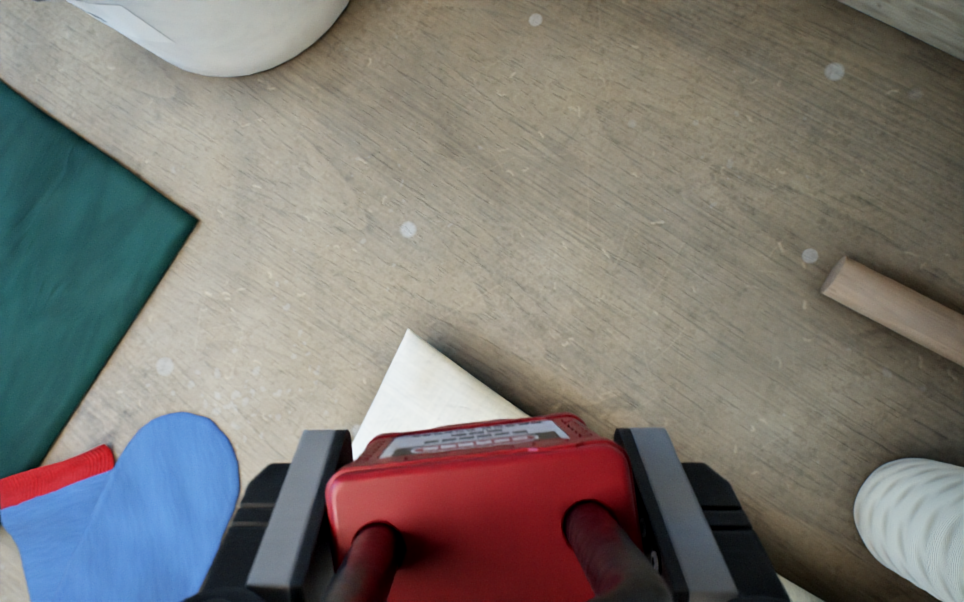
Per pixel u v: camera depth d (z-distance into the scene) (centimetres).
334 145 48.6
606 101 44.8
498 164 46.0
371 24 48.8
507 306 45.0
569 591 9.6
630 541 7.9
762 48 43.1
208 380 48.9
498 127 46.2
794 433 40.7
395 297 46.6
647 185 43.8
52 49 54.4
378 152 47.8
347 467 10.2
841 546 39.6
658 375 42.6
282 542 9.7
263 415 47.8
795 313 41.3
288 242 48.6
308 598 9.2
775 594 8.9
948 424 39.1
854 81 41.8
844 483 39.9
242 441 48.0
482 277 45.5
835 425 40.3
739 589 9.0
